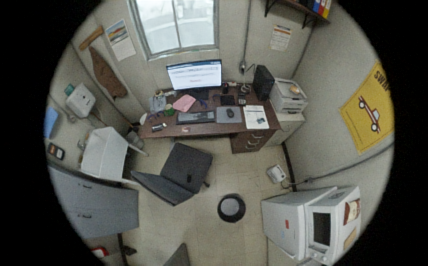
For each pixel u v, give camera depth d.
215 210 1.202
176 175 0.999
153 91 1.259
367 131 0.314
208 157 1.108
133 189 1.264
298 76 1.065
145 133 0.938
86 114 0.645
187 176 0.859
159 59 0.903
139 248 0.761
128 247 0.704
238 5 0.517
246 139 1.156
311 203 0.517
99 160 0.865
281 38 0.757
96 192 0.541
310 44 0.696
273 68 1.101
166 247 0.866
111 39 0.502
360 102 0.355
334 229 0.219
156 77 1.089
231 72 1.161
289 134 1.353
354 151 0.438
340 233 0.180
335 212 0.266
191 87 1.067
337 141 0.631
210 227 1.080
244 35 0.778
